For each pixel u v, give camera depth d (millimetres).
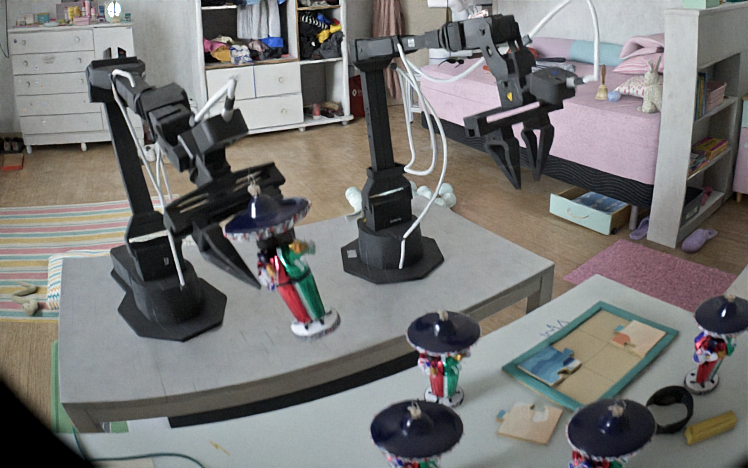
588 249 1928
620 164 2075
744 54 2070
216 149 482
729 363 494
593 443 315
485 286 842
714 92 1884
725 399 421
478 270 902
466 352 545
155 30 3667
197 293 709
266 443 435
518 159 644
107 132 3105
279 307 764
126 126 760
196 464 366
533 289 874
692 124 1768
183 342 617
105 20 3242
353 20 4624
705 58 1802
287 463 404
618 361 575
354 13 4628
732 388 438
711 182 2144
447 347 507
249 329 687
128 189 712
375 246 907
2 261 1385
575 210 2170
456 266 923
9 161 2514
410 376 603
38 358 926
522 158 2638
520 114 674
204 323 671
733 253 1628
